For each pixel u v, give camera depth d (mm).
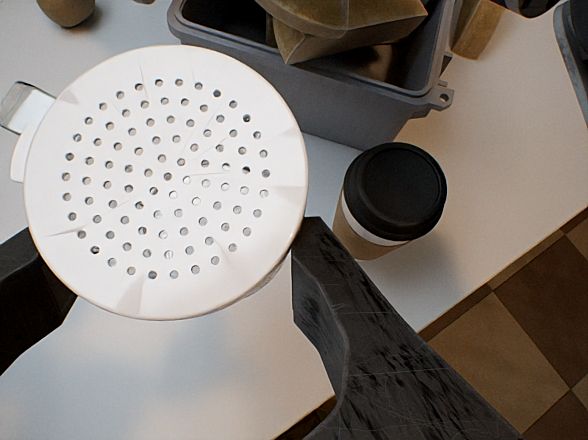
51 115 127
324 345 117
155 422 307
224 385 321
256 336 335
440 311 358
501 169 411
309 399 324
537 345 1152
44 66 395
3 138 367
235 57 328
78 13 392
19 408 301
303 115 373
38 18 412
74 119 127
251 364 328
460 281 368
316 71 313
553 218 399
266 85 129
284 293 349
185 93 129
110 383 313
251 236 122
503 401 1093
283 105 128
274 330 338
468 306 1168
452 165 407
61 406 304
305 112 368
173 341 327
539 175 414
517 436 77
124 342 323
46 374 310
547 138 429
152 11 429
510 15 481
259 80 129
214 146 127
